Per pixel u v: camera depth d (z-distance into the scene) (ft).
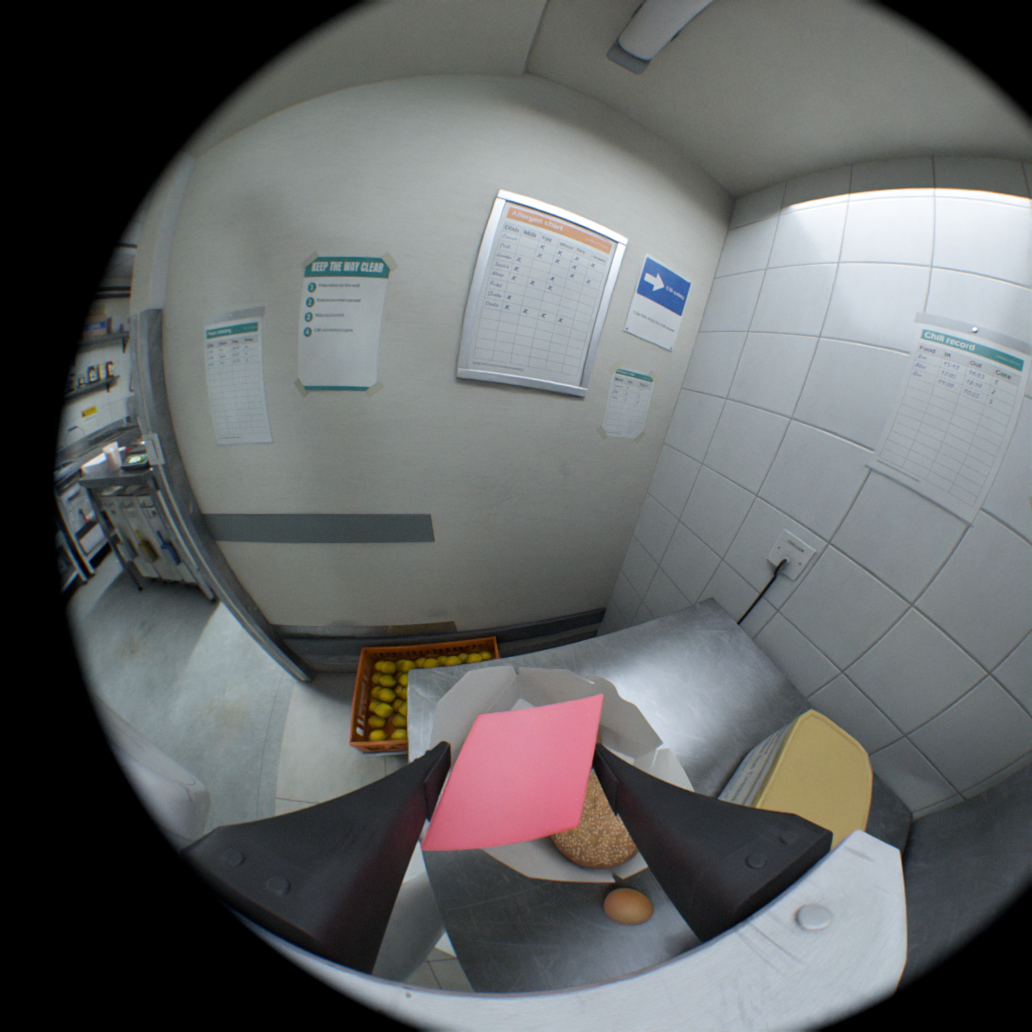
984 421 0.456
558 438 2.161
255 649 1.246
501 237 1.087
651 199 1.262
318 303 0.695
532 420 1.966
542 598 3.153
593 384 2.044
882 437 0.972
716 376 2.049
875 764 0.653
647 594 2.997
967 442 0.554
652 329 1.979
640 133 0.817
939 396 0.651
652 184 1.173
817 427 1.331
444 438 1.679
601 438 2.365
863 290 0.863
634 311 1.820
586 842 0.313
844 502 1.200
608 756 0.249
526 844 0.309
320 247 0.491
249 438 0.713
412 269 0.949
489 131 0.518
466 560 2.317
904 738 0.581
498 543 2.409
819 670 1.209
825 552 1.298
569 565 3.061
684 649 1.486
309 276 0.553
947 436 0.647
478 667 1.031
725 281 1.798
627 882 0.317
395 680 1.976
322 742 1.108
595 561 3.250
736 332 1.801
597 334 1.785
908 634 0.776
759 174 0.990
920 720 0.548
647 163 1.031
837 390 1.180
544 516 2.517
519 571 2.730
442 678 0.902
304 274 0.523
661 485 2.782
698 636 1.611
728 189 1.318
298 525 1.206
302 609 1.450
